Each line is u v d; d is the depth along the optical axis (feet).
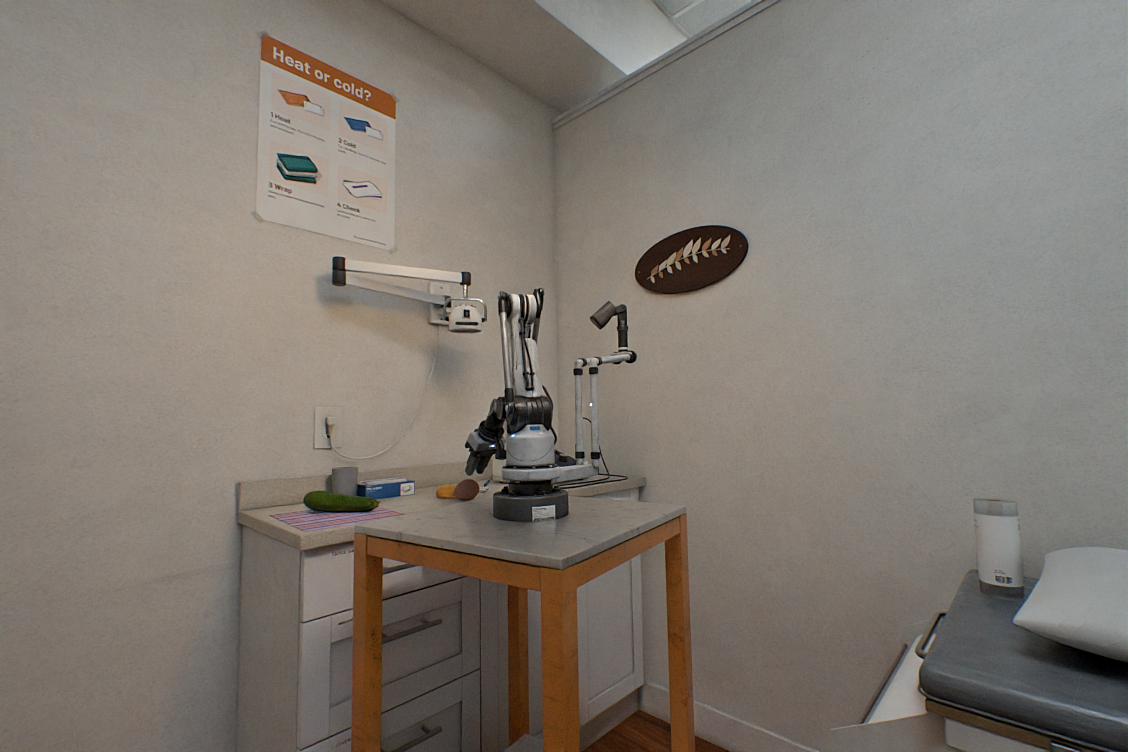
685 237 6.020
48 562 3.594
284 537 3.598
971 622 2.958
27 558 3.522
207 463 4.311
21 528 3.511
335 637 3.554
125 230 4.022
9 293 3.545
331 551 3.574
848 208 4.861
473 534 2.894
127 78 4.095
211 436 4.344
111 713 3.777
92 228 3.881
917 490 4.384
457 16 6.009
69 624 3.649
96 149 3.929
